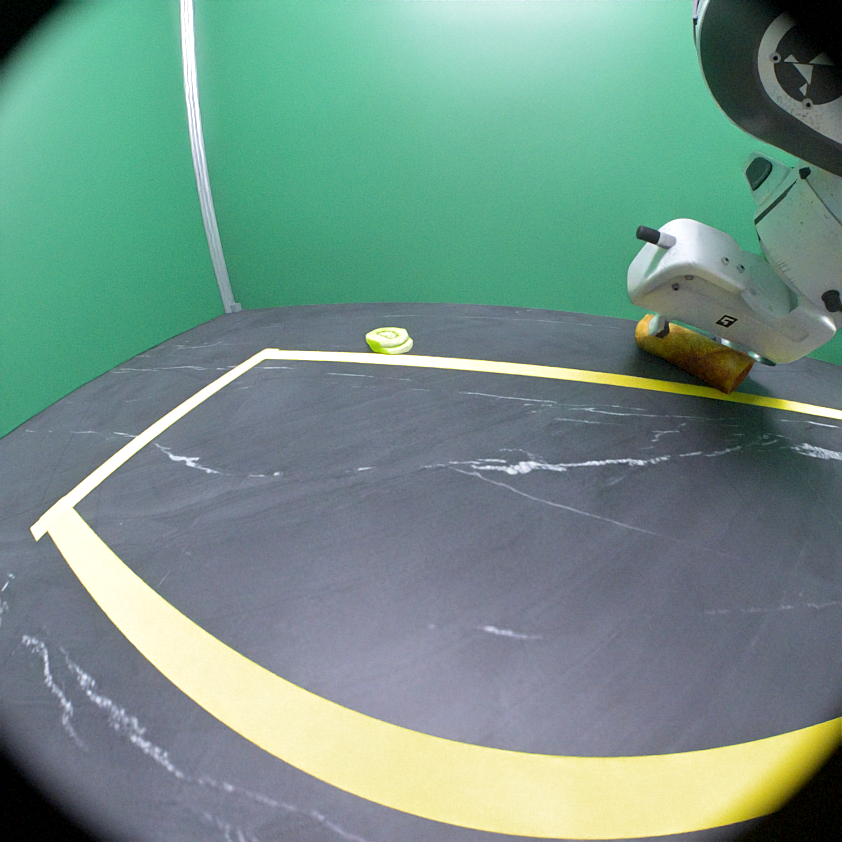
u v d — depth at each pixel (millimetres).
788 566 68
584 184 309
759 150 183
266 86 305
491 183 344
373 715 60
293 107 325
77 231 239
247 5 212
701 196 256
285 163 383
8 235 150
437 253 422
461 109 293
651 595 80
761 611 59
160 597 84
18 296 184
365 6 215
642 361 255
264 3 211
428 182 364
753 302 130
